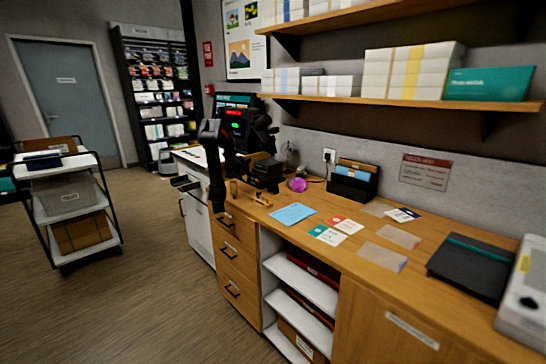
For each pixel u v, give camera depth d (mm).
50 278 2094
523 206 953
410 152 1192
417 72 901
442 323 660
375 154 1325
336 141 1483
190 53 2673
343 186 1348
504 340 620
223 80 2185
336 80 1140
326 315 1292
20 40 3520
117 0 3988
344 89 1122
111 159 4644
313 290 1129
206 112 2555
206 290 1944
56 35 3650
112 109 4332
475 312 691
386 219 1148
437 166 1124
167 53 4504
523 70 732
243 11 1747
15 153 2301
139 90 4361
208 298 1872
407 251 934
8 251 2445
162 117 4534
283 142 1818
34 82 3715
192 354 1490
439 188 1142
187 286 1985
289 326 1401
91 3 3801
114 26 3986
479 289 707
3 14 3290
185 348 1524
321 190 1459
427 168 1156
